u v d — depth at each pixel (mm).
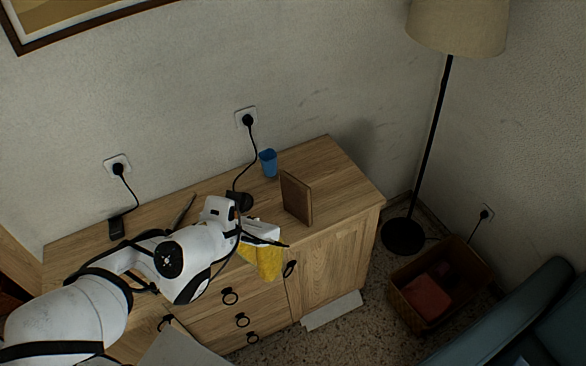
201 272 633
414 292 1734
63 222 1129
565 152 1100
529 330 1188
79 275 468
